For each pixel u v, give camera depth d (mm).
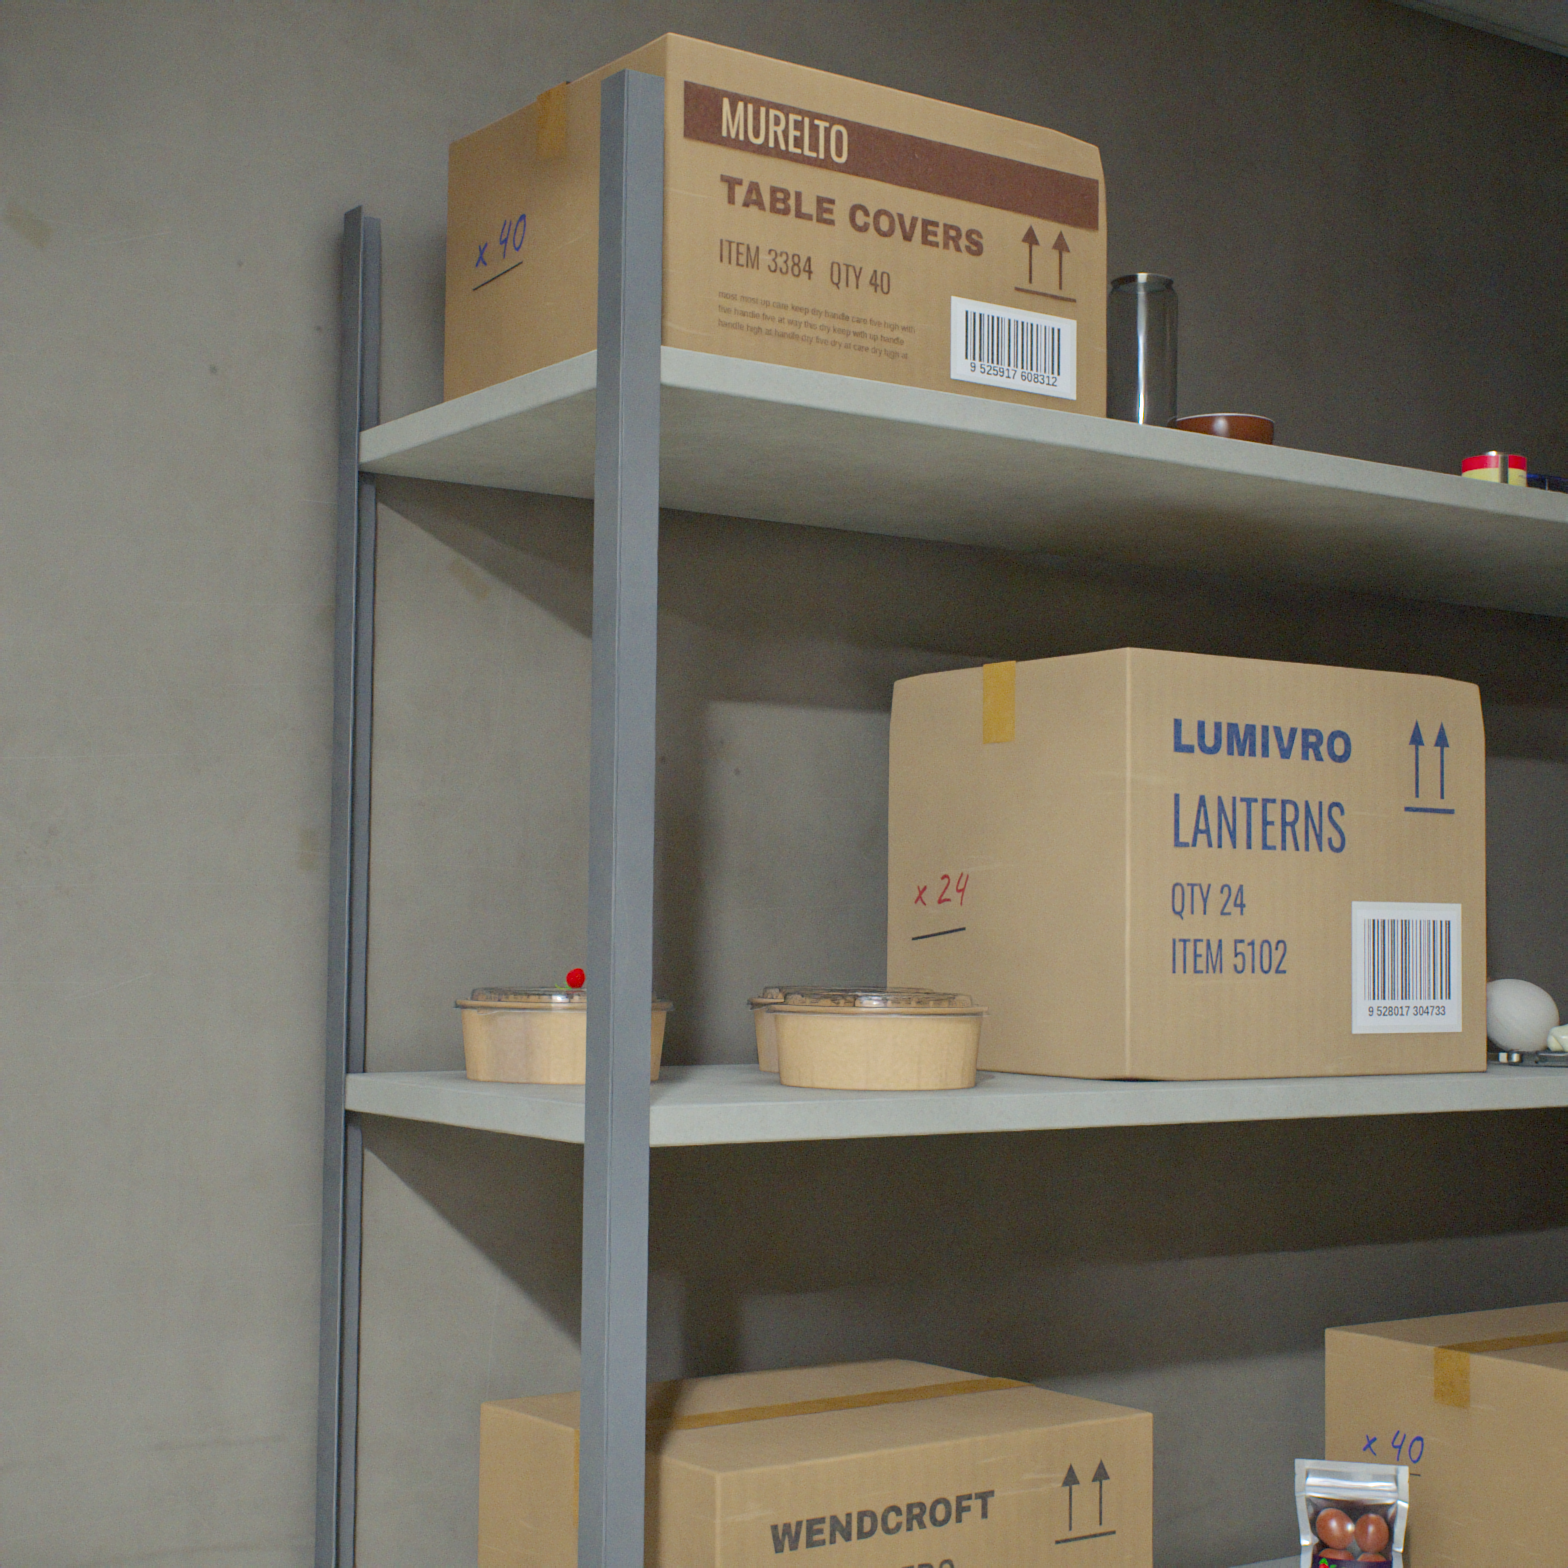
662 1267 2458
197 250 2234
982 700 2431
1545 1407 2595
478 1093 2027
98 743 2165
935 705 2492
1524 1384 2618
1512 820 3182
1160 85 2895
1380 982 2413
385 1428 2288
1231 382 2939
